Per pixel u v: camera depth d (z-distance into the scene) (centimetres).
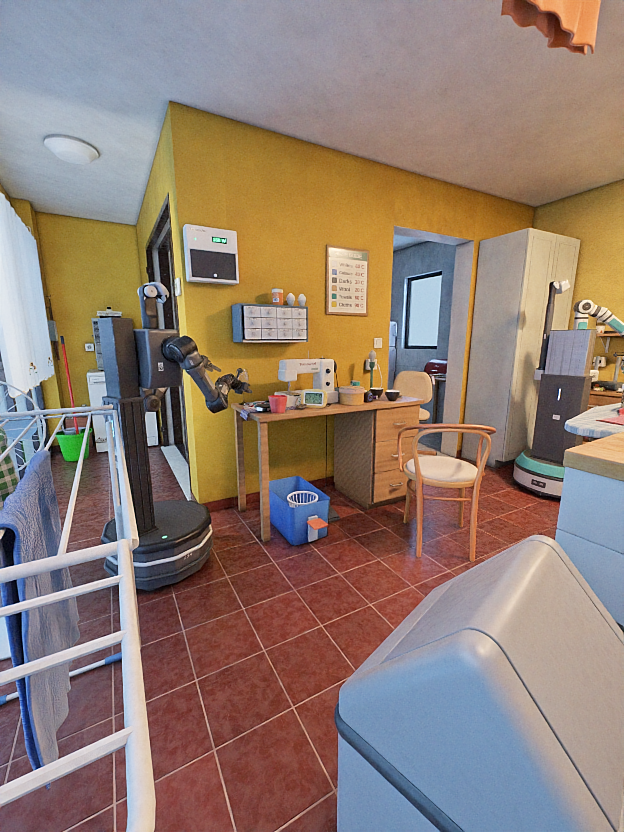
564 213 342.7
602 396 293.6
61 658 26.7
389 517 247.8
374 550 208.9
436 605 62.5
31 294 293.9
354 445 265.3
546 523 240.1
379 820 51.8
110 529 181.3
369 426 247.3
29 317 278.1
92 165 277.3
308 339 269.3
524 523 240.0
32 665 25.9
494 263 324.3
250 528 233.5
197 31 157.8
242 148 224.5
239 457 247.9
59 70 181.1
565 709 40.6
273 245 244.3
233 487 261.4
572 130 232.5
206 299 229.8
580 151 258.3
